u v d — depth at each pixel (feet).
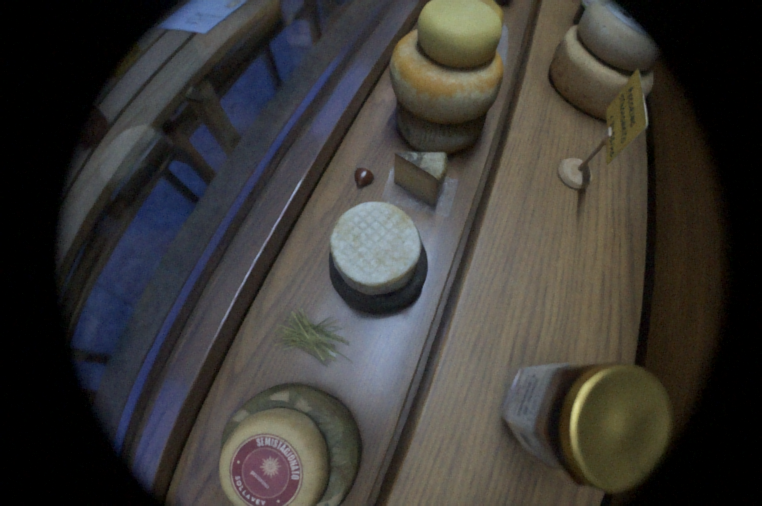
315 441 0.808
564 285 0.866
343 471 0.896
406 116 1.419
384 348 1.239
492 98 1.243
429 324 1.276
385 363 1.219
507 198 0.963
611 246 0.912
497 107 1.706
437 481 0.691
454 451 0.715
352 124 1.646
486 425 0.737
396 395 1.178
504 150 1.035
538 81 1.162
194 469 1.055
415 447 0.718
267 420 0.801
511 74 1.814
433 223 1.439
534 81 1.161
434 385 0.770
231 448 0.767
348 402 1.166
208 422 1.122
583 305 0.846
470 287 0.860
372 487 1.062
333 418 0.954
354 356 1.227
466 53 1.058
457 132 1.388
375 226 1.034
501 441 0.723
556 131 1.069
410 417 1.073
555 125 1.079
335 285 1.151
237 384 1.178
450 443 0.722
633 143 1.066
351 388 1.185
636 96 0.682
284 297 1.306
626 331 0.820
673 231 0.838
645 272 1.021
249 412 0.947
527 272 0.878
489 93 1.197
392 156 1.569
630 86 0.722
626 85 0.746
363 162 1.554
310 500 0.734
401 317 1.284
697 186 0.764
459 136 1.407
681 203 0.829
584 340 0.811
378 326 1.270
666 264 0.830
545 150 1.035
